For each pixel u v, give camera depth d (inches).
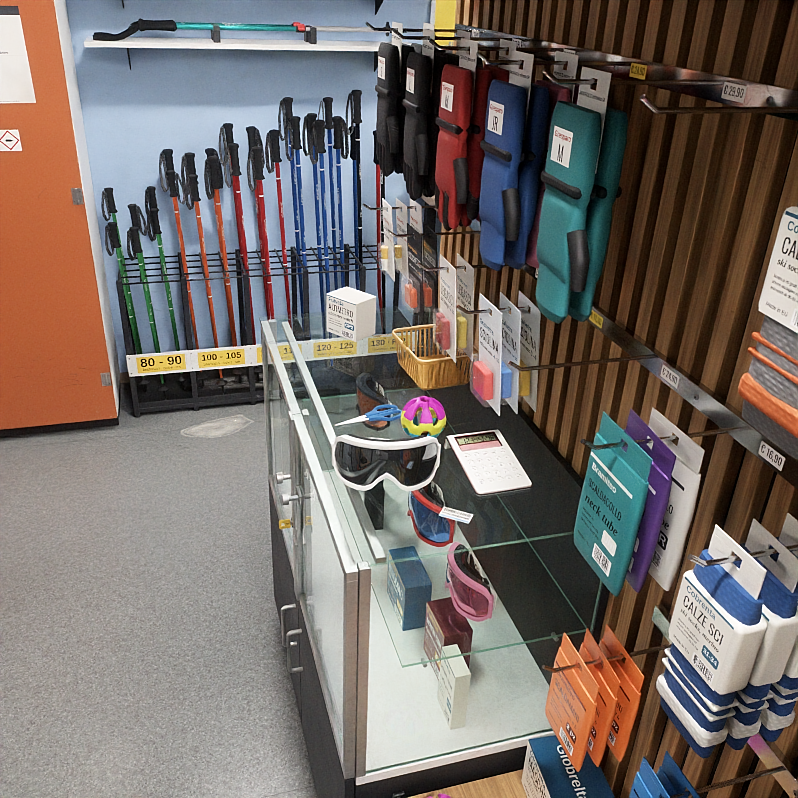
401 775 55.48
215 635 92.66
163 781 75.90
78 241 116.14
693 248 41.02
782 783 37.62
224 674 87.62
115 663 88.42
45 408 126.72
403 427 56.75
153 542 107.09
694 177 40.05
